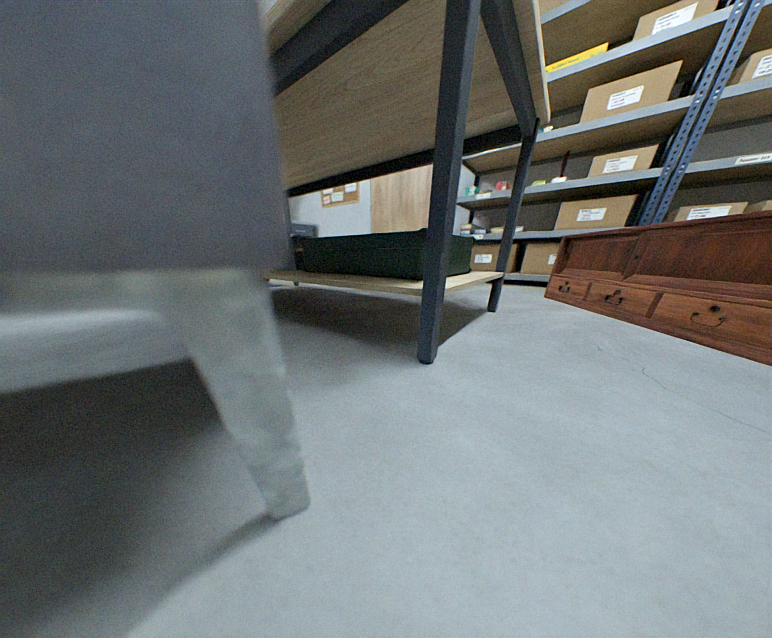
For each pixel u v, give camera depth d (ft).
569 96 5.159
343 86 1.916
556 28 4.583
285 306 3.591
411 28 1.424
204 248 0.338
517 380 1.483
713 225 2.060
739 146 4.481
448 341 2.151
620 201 4.693
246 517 0.705
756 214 1.788
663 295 2.400
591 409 1.205
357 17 1.215
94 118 0.248
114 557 0.611
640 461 0.901
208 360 0.442
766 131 4.277
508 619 0.509
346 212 10.657
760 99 3.758
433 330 1.556
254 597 0.540
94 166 0.261
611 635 0.488
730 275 1.938
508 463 0.891
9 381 1.454
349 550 0.627
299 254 3.259
